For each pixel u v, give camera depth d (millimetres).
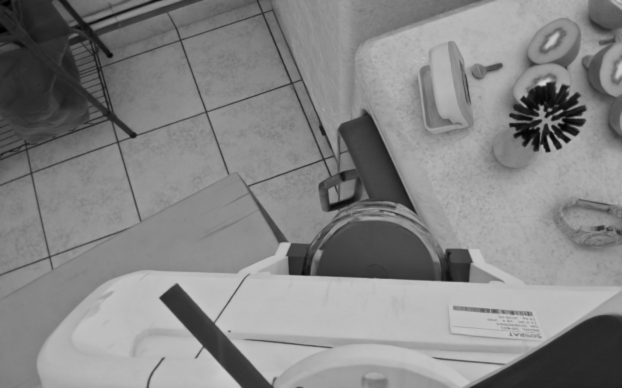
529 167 499
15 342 547
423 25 549
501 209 487
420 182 505
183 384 112
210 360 118
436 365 116
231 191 592
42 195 1522
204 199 590
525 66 531
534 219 483
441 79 453
